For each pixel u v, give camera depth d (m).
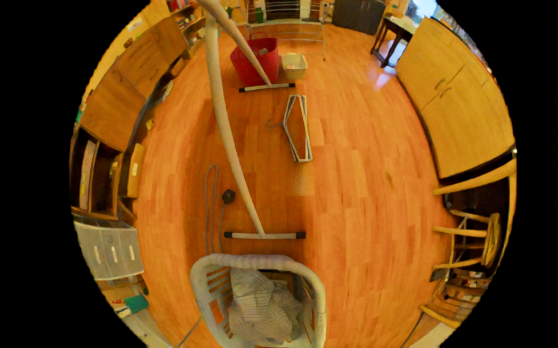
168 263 0.461
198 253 0.494
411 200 0.556
